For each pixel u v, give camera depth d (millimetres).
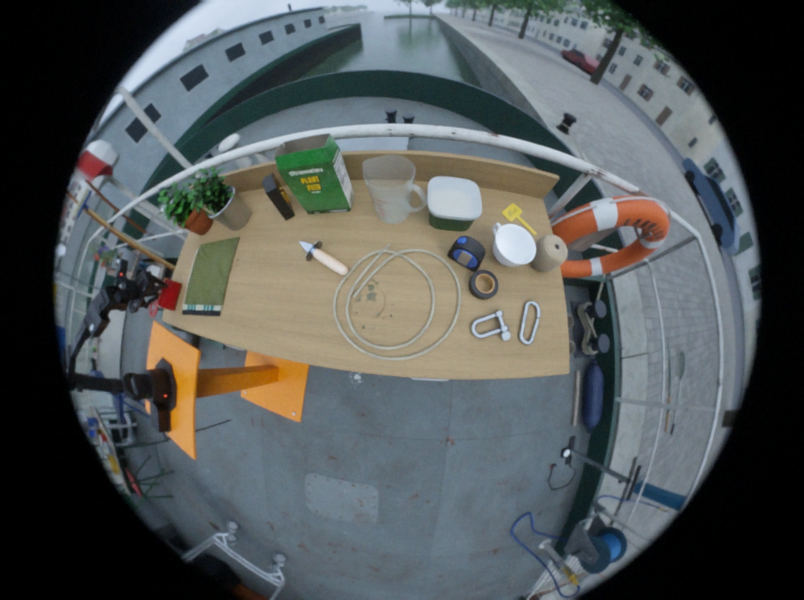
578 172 1198
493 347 367
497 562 600
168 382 369
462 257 379
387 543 735
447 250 427
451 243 433
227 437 940
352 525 787
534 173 400
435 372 355
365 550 701
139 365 1019
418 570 618
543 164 1545
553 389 1063
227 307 392
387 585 531
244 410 1021
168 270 1360
